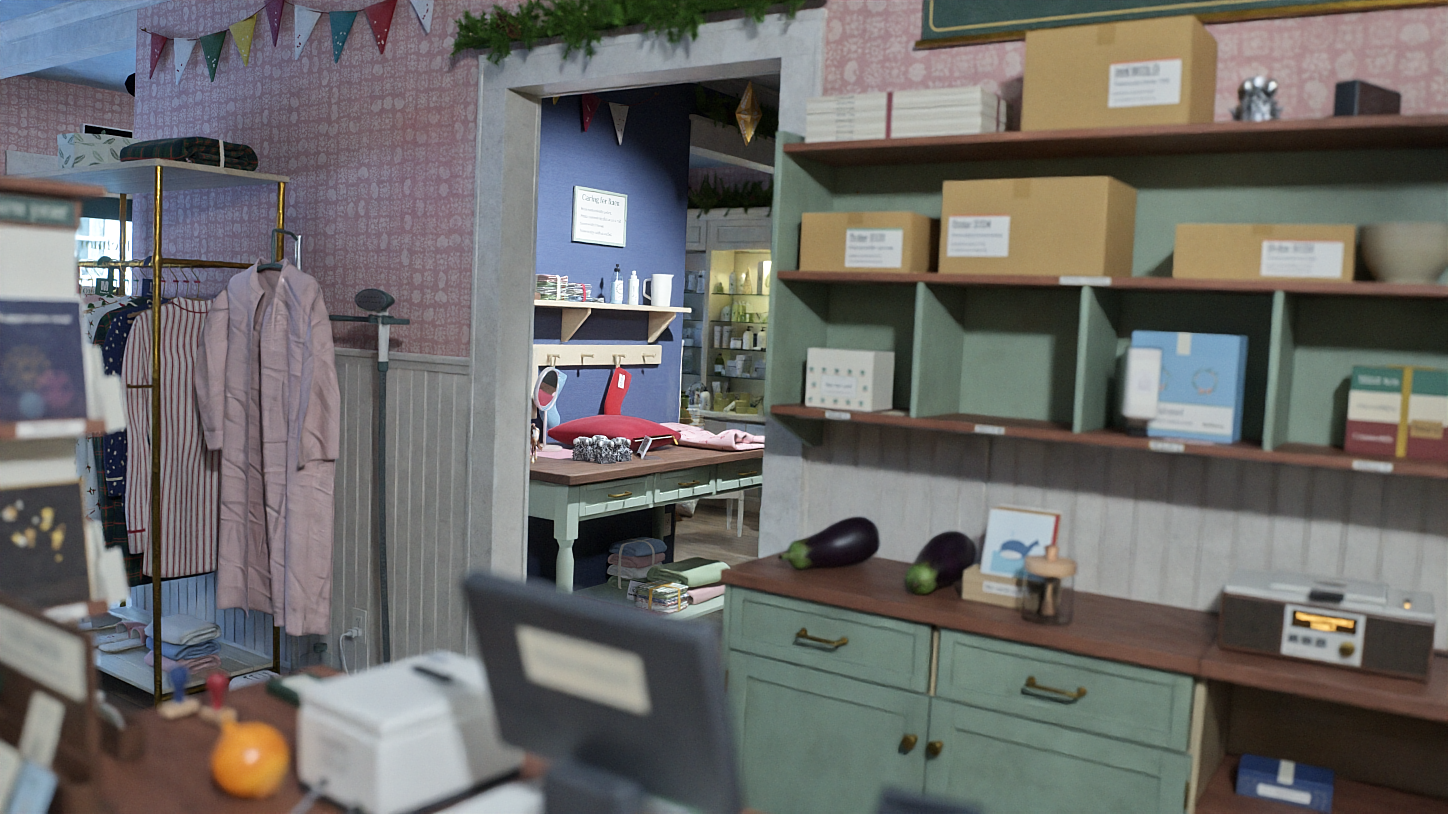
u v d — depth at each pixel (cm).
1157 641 199.7
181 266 377.0
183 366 369.5
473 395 336.9
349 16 363.0
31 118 628.6
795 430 260.3
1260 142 203.1
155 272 345.4
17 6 470.6
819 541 246.7
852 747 231.1
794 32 269.9
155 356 347.5
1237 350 203.7
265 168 395.0
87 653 99.8
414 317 353.1
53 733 102.5
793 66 270.6
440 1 341.3
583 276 496.2
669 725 89.8
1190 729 206.0
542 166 468.8
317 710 115.1
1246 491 218.6
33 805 96.3
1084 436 211.1
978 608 219.2
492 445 333.3
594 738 96.0
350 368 371.6
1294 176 210.5
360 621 373.2
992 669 213.3
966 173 247.9
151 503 362.7
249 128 399.7
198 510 380.4
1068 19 232.3
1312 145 202.7
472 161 335.9
